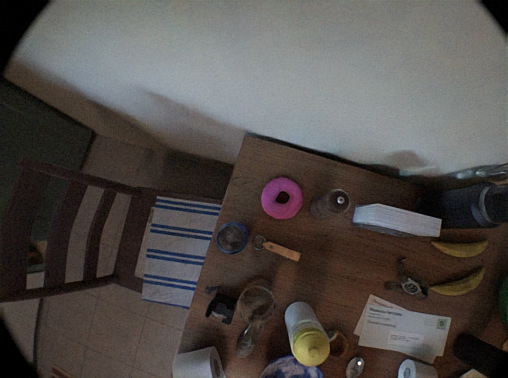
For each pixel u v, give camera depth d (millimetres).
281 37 305
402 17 222
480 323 590
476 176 505
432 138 424
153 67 470
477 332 587
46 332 1295
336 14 246
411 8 209
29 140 949
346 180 638
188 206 932
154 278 899
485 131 346
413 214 500
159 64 453
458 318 593
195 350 589
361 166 684
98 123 1133
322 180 639
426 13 207
